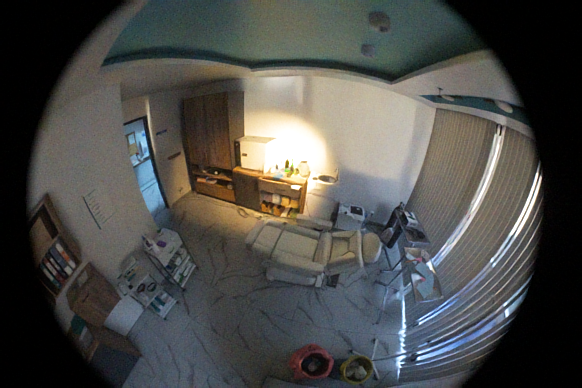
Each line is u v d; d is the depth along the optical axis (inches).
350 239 72.88
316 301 77.83
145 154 156.11
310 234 85.52
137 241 56.46
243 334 59.94
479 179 32.11
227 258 98.87
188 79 69.92
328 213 120.87
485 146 26.07
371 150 100.78
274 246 80.06
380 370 37.62
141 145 148.69
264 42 41.66
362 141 99.93
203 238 110.61
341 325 64.74
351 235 74.65
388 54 32.50
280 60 70.44
